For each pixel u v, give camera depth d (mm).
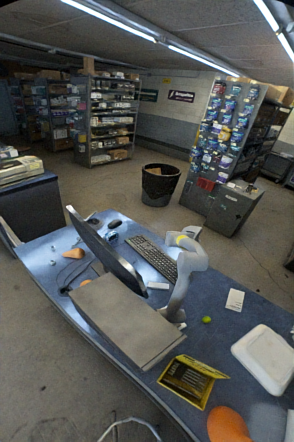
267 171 5103
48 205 1979
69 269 991
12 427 995
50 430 1003
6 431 980
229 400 573
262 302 931
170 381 602
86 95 3052
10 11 1606
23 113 4944
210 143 2346
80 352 1389
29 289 1798
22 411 1052
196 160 2720
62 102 4105
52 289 881
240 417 518
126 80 3536
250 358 631
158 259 1090
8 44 2933
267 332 721
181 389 582
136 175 4145
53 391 1146
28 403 1083
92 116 3663
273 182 4907
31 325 1508
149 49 2392
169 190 2997
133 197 3404
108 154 4563
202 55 2178
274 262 2471
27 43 2526
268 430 523
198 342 745
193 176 2902
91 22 1667
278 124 2738
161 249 1169
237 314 868
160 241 1240
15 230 1855
